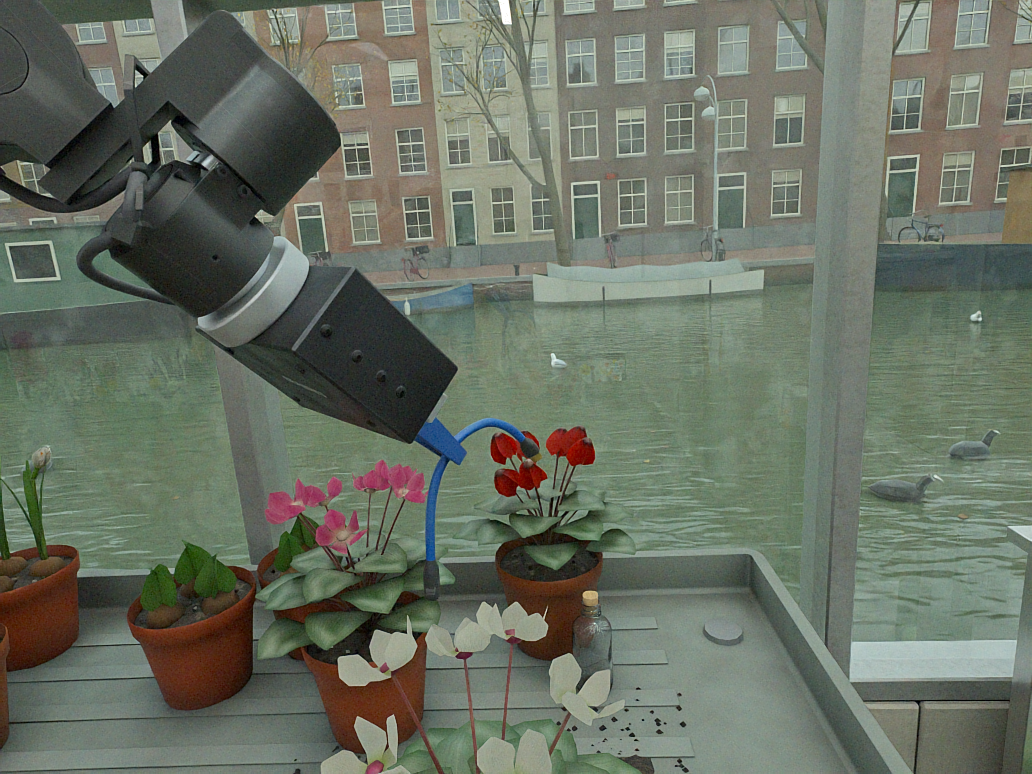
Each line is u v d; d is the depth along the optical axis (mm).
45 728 635
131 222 266
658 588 794
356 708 553
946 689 856
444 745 360
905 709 857
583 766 346
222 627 627
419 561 595
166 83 275
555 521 634
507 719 603
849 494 795
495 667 675
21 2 241
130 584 828
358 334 311
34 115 248
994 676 853
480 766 260
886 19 673
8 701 679
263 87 288
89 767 581
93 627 802
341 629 508
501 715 609
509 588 665
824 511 824
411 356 335
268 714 630
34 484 733
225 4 751
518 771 263
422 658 582
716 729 577
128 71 263
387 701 557
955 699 859
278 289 312
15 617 707
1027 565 760
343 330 305
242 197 296
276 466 875
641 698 617
